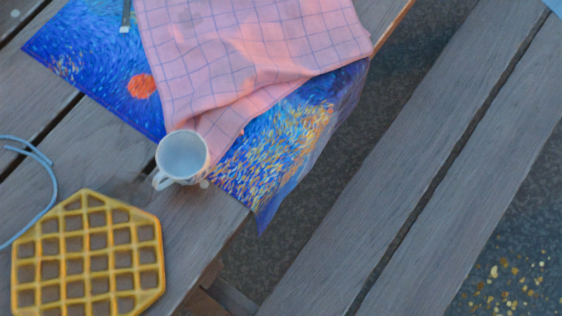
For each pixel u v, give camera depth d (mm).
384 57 1601
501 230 1419
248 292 1361
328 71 760
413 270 953
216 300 968
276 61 746
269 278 1373
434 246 969
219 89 712
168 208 691
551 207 1441
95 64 764
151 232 666
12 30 787
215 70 734
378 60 1598
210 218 687
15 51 772
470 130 1519
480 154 1031
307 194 1452
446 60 1103
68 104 747
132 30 784
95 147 721
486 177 1015
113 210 675
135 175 707
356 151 1496
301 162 766
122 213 675
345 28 780
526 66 1099
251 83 721
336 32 777
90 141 724
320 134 761
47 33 782
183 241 676
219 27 777
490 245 1405
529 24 1134
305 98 745
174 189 700
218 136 716
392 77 1578
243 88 715
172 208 691
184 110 707
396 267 955
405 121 1055
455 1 1672
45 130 737
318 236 974
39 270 644
